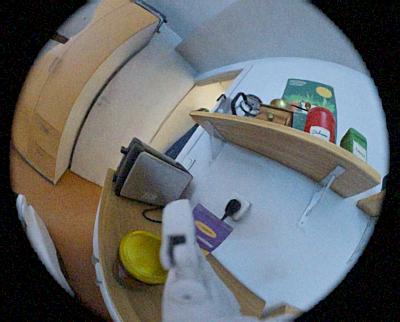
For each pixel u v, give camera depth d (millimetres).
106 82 757
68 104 353
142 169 293
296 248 141
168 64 1020
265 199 287
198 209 249
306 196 200
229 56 840
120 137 1066
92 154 897
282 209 236
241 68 730
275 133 199
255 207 295
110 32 261
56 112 283
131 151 271
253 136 286
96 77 490
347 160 61
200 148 596
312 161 158
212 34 631
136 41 548
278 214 237
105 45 321
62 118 350
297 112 309
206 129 534
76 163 768
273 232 218
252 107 355
